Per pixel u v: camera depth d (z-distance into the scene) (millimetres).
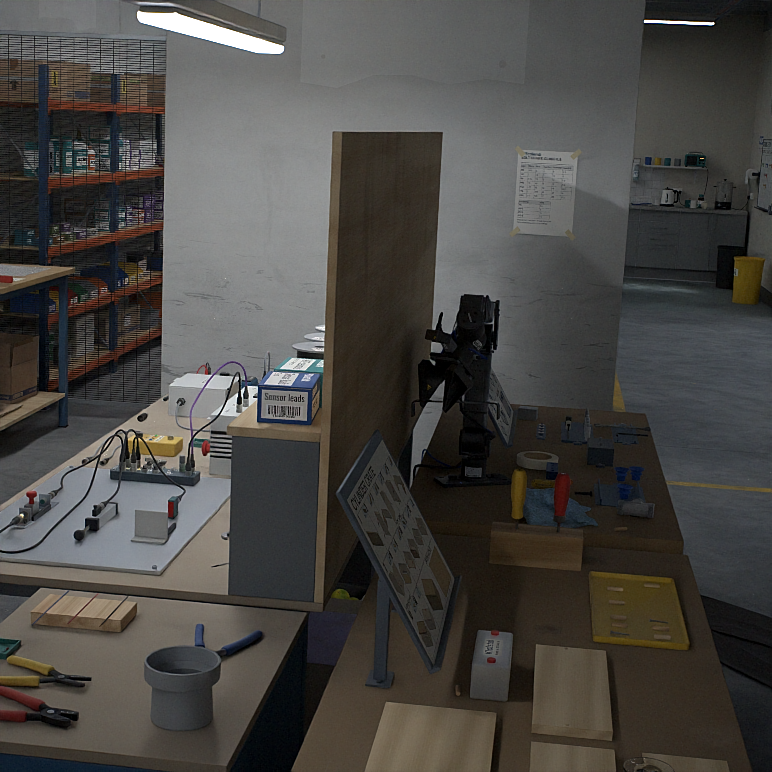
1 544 2671
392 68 4758
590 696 2117
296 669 2344
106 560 2607
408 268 3504
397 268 3253
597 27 4643
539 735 2006
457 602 2551
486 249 4837
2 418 6827
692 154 17033
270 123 4851
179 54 4846
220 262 4972
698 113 16930
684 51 16811
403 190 3261
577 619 2492
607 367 4861
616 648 2360
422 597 2246
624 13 4623
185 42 4836
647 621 2491
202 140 4895
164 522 2739
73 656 2163
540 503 3215
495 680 2111
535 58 4689
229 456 3288
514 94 4722
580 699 2104
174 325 5040
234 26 3285
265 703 2070
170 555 2655
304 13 4762
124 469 3179
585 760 1900
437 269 4873
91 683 2064
